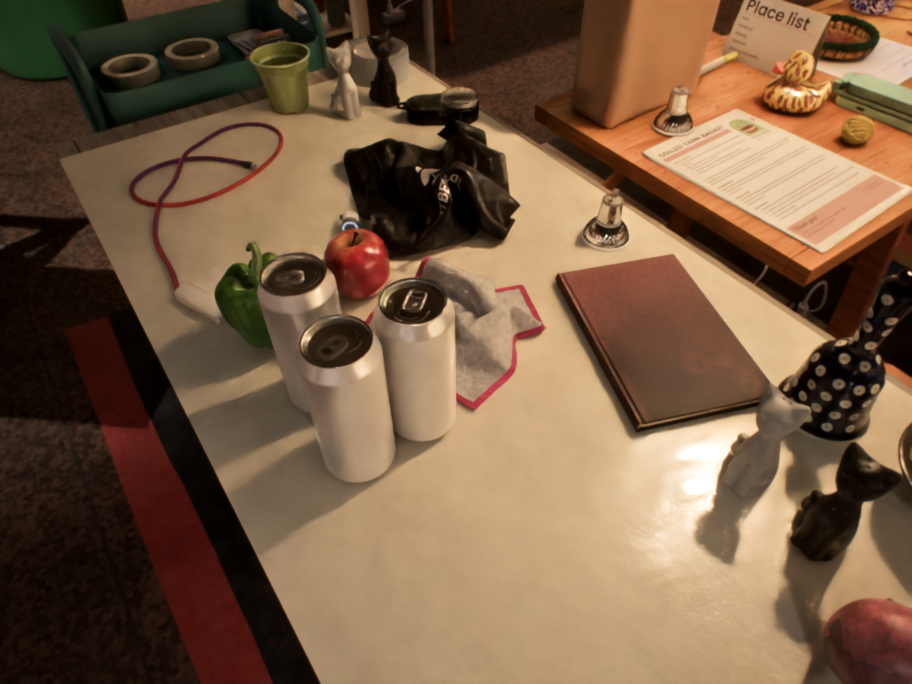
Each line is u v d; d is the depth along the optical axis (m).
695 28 0.945
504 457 0.591
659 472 0.579
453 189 0.801
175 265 0.783
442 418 0.579
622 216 0.846
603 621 0.489
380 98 1.055
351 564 0.521
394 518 0.549
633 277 0.740
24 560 1.296
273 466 0.586
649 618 0.490
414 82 1.120
